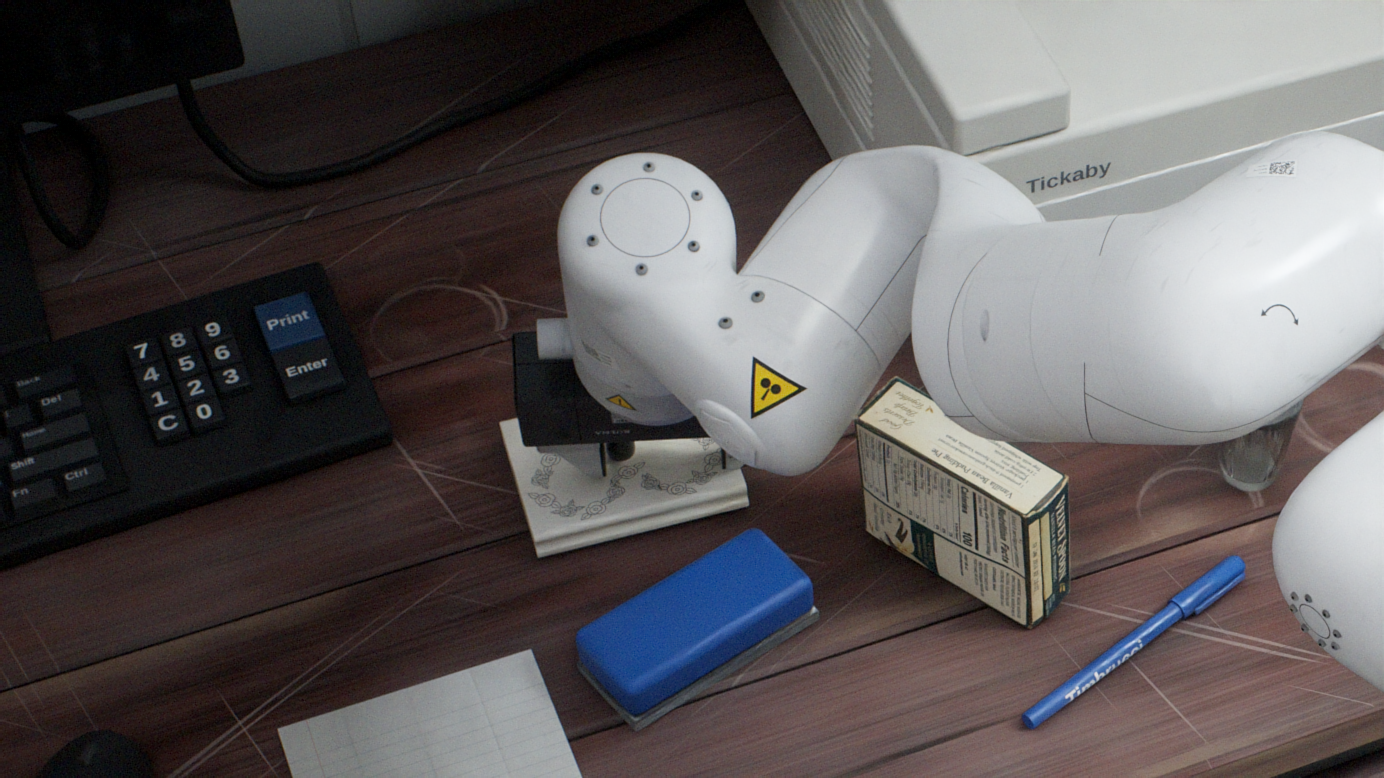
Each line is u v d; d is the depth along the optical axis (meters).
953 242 1.063
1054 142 1.368
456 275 1.510
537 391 1.277
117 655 1.337
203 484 1.387
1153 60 1.406
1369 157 1.010
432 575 1.379
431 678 1.339
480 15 1.674
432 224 1.534
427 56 1.621
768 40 1.636
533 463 1.404
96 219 1.504
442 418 1.444
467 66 1.618
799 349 1.147
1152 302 0.959
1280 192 0.989
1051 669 1.372
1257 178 0.996
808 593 1.358
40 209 1.458
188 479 1.388
